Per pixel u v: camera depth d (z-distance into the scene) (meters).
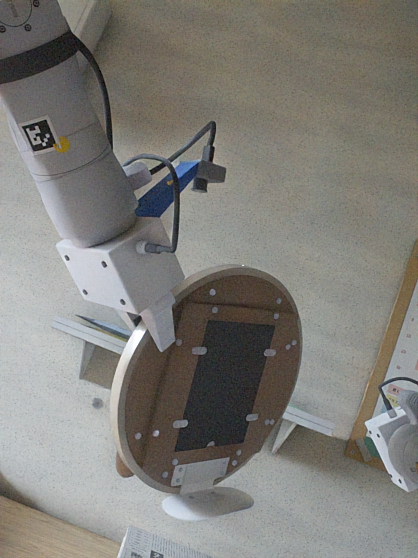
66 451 1.013
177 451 0.571
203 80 1.132
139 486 1.008
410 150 1.121
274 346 0.631
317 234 1.089
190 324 0.536
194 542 0.996
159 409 0.539
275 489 1.014
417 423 0.689
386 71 1.146
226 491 0.631
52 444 1.015
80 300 1.056
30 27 0.362
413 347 1.051
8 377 1.031
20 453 1.011
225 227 1.086
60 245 0.488
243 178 1.102
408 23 1.164
